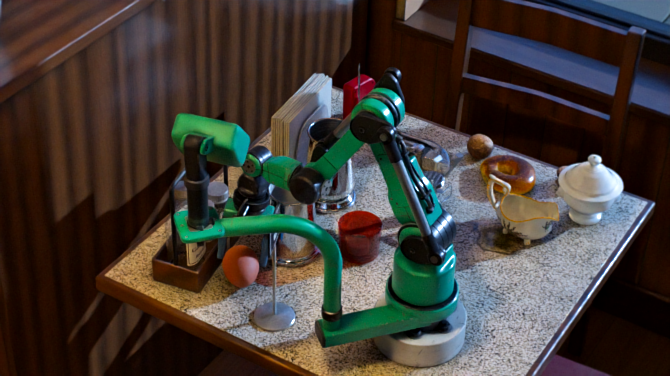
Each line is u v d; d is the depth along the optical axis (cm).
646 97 290.3
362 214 233.8
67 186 236.5
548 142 309.1
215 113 270.8
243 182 210.1
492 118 314.6
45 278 240.6
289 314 212.6
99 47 230.3
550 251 227.1
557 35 271.2
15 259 231.1
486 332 211.2
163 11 242.7
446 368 204.7
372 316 200.4
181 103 258.7
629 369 309.3
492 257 225.5
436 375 203.5
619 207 237.0
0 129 215.6
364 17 312.8
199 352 301.2
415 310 200.1
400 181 186.9
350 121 199.8
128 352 274.6
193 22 252.3
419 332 203.1
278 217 184.1
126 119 244.8
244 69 274.4
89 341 260.5
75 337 255.8
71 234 242.7
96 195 245.1
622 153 299.6
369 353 206.9
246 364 307.7
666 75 297.4
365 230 230.4
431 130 254.3
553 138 307.7
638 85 293.9
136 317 272.4
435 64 316.0
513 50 304.2
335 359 205.7
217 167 279.1
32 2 231.7
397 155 185.2
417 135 252.9
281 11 279.0
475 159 247.3
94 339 261.8
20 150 221.8
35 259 236.0
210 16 256.6
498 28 276.1
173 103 256.2
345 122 200.5
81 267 249.2
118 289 217.7
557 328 212.3
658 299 313.0
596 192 226.6
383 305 208.7
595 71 298.0
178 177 207.4
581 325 305.0
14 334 238.5
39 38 222.5
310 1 288.1
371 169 244.1
